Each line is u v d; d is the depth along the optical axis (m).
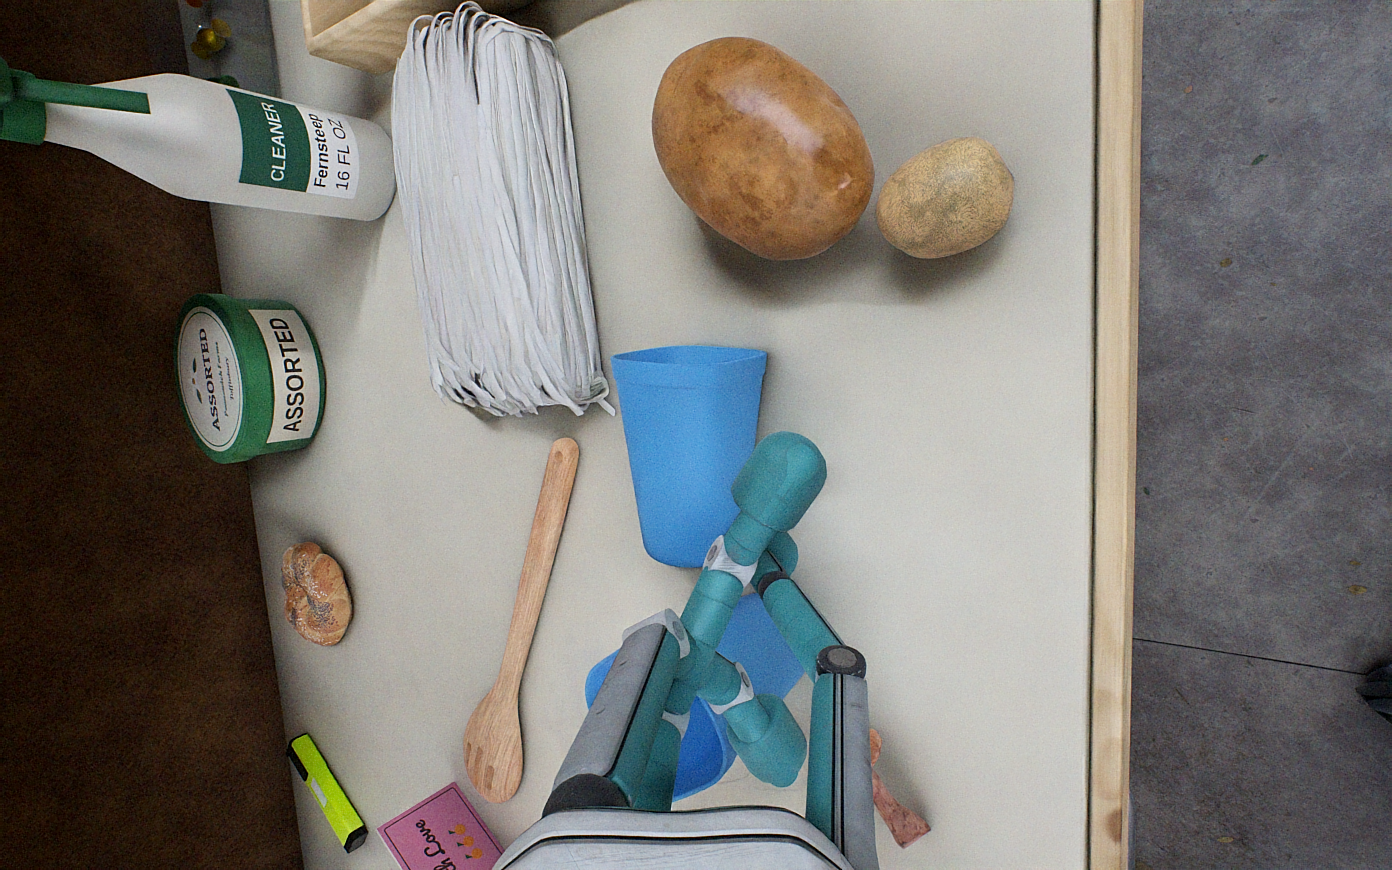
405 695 0.589
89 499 0.597
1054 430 0.284
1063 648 0.293
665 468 0.326
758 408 0.344
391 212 0.509
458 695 0.545
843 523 0.342
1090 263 0.269
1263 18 0.889
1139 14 0.265
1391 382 0.869
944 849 0.336
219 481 0.675
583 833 0.114
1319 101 0.871
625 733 0.145
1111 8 0.253
